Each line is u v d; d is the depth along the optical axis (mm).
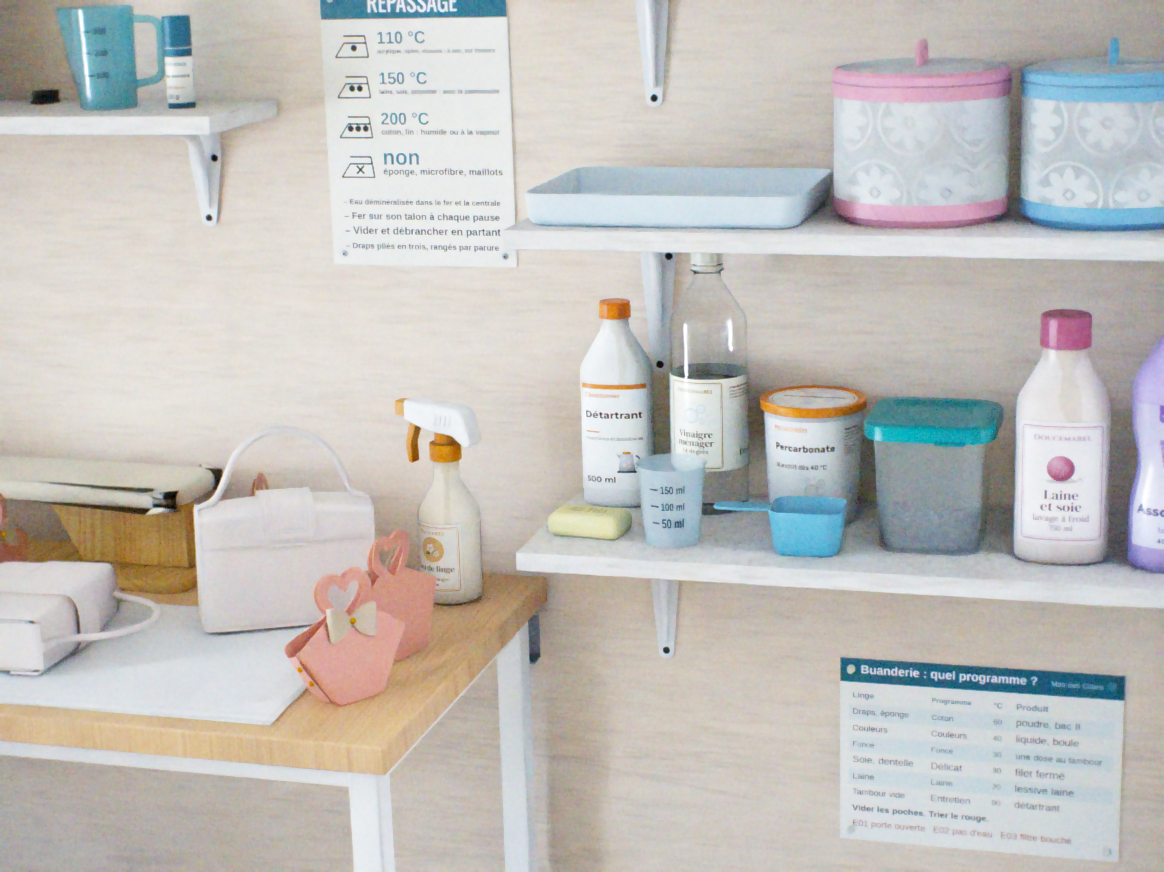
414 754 2510
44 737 2030
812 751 2373
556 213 2069
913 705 2325
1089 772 2290
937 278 2209
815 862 2404
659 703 2409
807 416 2157
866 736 2349
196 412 2480
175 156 2409
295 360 2429
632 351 2251
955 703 2312
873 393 2256
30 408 2539
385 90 2320
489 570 2427
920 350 2231
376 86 2321
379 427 2421
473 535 2298
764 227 2020
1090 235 1937
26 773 2667
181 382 2475
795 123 2210
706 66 2221
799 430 2168
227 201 2405
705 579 2099
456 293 2357
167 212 2428
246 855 2607
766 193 2203
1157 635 2236
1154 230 1954
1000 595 2021
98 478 2408
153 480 2392
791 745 2378
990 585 2022
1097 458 2024
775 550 2114
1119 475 2206
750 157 2231
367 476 2440
